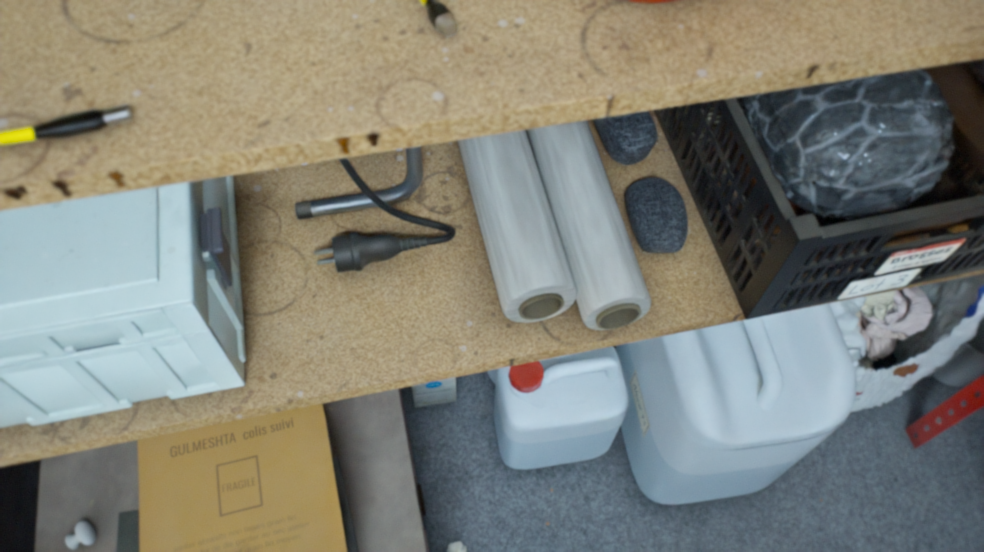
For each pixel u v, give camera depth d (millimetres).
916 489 1314
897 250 710
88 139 421
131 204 622
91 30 462
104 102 434
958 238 719
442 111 438
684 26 477
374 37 465
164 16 469
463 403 1368
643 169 859
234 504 852
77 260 595
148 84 442
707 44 470
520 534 1259
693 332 1025
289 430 903
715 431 994
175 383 686
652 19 480
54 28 462
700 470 1105
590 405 1140
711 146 772
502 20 475
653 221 793
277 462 882
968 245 748
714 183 781
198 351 646
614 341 761
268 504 854
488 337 751
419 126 434
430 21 468
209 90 441
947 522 1287
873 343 1336
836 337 1027
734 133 719
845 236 658
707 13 484
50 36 458
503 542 1252
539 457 1250
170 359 655
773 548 1259
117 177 415
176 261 602
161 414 704
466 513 1273
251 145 422
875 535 1274
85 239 605
